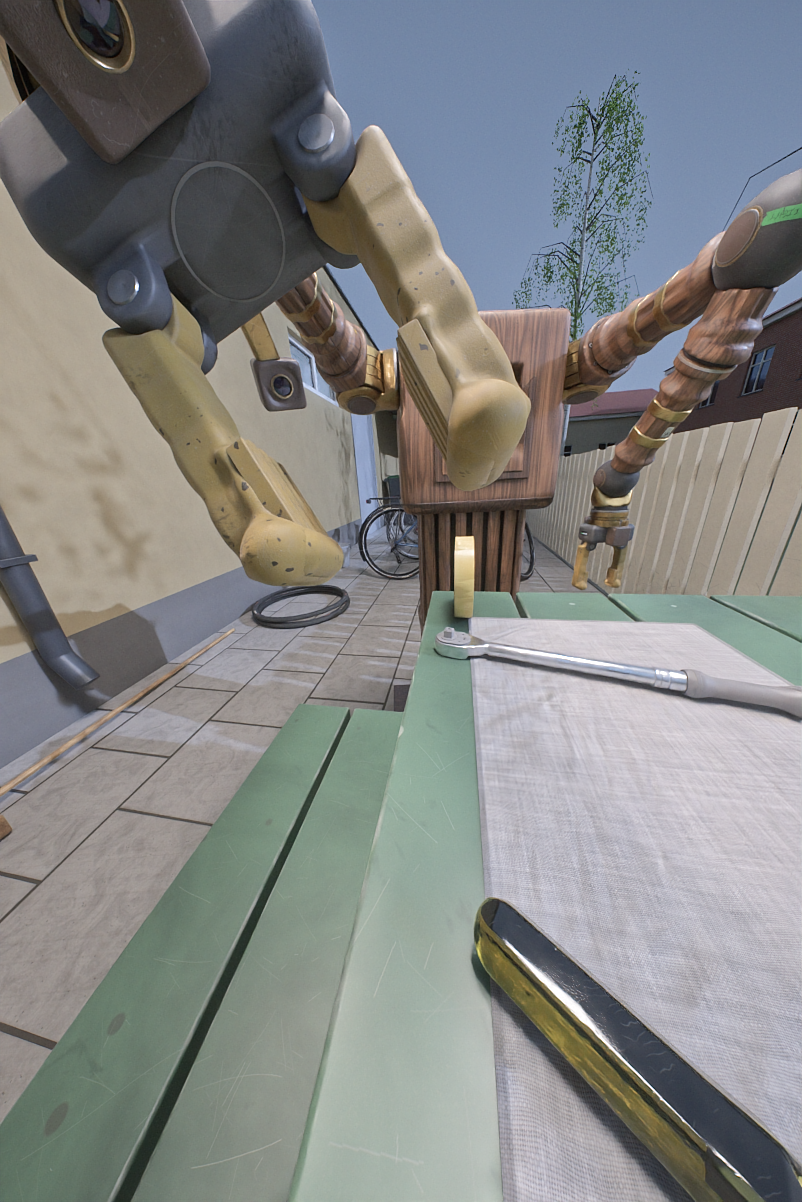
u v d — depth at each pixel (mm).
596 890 143
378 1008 114
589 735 227
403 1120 94
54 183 70
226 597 2083
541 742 223
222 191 80
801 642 342
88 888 725
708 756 206
